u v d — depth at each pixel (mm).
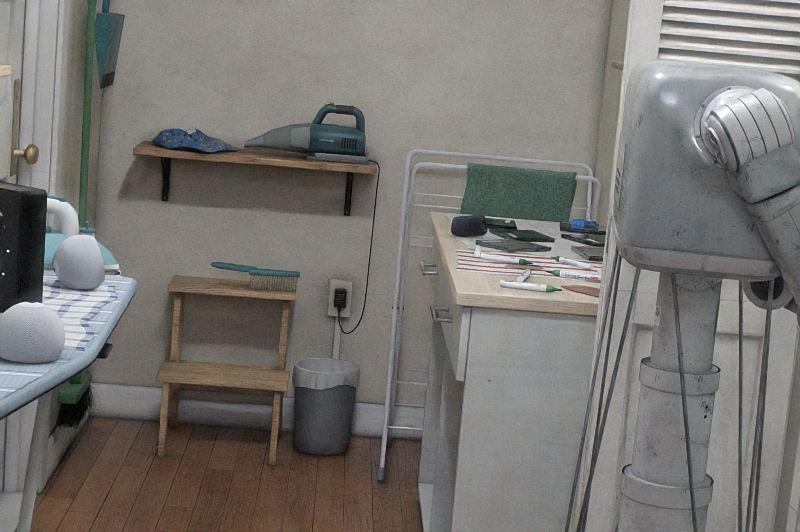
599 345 2565
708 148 2225
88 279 2777
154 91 5101
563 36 5113
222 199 5165
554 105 5149
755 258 2280
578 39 5116
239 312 5228
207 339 5240
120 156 5131
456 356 3365
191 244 5186
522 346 3323
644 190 2283
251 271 5015
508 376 3333
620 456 3110
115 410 5251
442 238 4025
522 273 3500
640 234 2294
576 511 3188
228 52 5088
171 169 5144
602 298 3095
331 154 4965
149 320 5223
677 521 2496
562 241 4150
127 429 5134
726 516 3122
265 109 5122
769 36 2975
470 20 5096
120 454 4857
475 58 5116
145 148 4891
